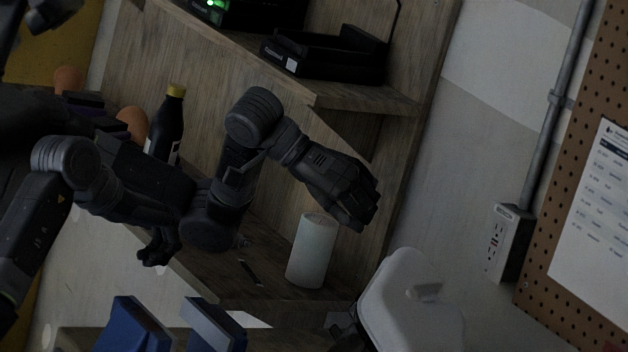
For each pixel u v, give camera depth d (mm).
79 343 2303
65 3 2306
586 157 2407
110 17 3704
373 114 2805
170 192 2633
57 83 3522
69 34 3710
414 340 2247
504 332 2567
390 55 2815
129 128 3349
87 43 3743
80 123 2618
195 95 3339
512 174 2573
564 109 2485
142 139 3329
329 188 2390
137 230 2897
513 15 2592
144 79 3517
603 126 2381
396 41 2804
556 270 2444
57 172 2062
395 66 2802
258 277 2805
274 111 2415
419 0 2758
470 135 2662
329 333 2593
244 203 2581
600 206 2377
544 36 2530
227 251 2889
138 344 2024
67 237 3817
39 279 3916
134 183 2616
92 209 2126
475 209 2641
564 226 2436
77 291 3760
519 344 2537
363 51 2785
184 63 3383
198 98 3329
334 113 2759
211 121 3283
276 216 3073
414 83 2757
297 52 2709
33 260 2031
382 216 2808
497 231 2523
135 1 3520
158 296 3455
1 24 2335
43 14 2250
